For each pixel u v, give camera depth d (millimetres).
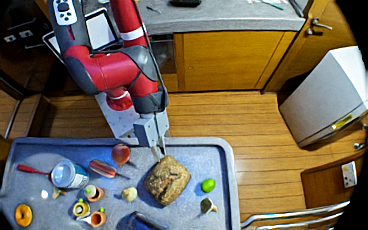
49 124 1929
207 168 701
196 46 1295
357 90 850
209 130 1727
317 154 1515
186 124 1777
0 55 1310
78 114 1950
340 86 977
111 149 772
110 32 676
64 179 617
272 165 1524
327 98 1110
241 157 1585
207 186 629
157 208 652
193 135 1719
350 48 991
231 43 1258
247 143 1636
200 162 714
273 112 1747
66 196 696
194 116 1808
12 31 1099
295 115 1506
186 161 720
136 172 719
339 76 966
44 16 1027
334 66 985
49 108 2029
